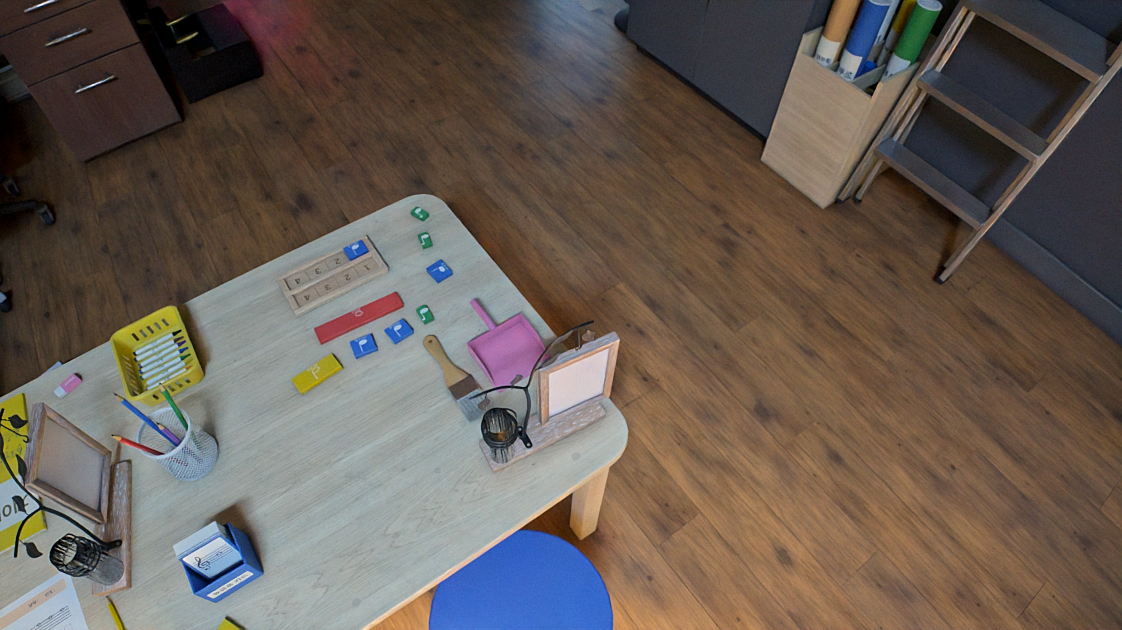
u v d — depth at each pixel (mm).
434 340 1053
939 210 2078
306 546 859
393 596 825
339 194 2046
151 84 2038
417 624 1307
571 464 942
